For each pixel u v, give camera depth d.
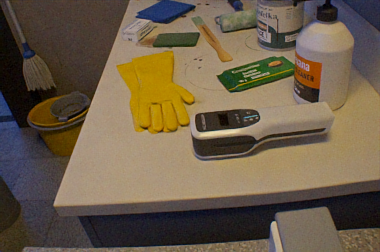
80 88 1.973
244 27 0.889
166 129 0.593
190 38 0.888
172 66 0.766
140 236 0.528
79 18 1.733
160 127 0.586
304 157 0.486
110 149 0.578
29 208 1.593
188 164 0.517
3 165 1.903
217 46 0.834
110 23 1.737
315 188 0.439
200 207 0.472
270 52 0.769
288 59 0.729
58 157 1.886
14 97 2.069
